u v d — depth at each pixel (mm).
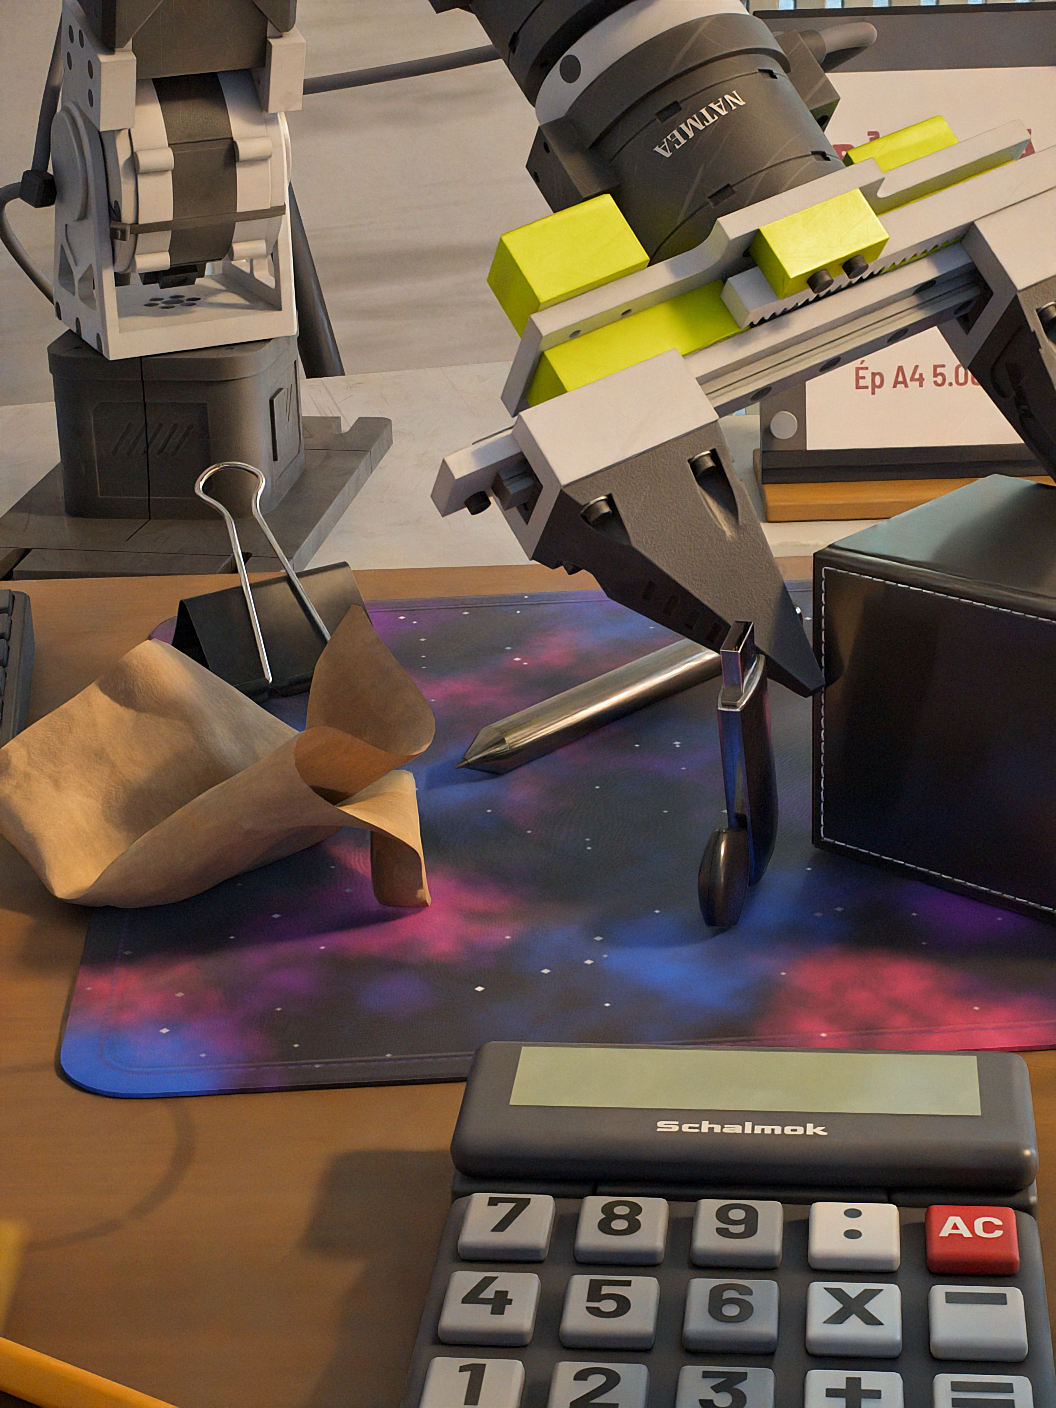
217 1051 588
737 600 643
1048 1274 502
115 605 856
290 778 599
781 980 609
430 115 1804
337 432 1218
